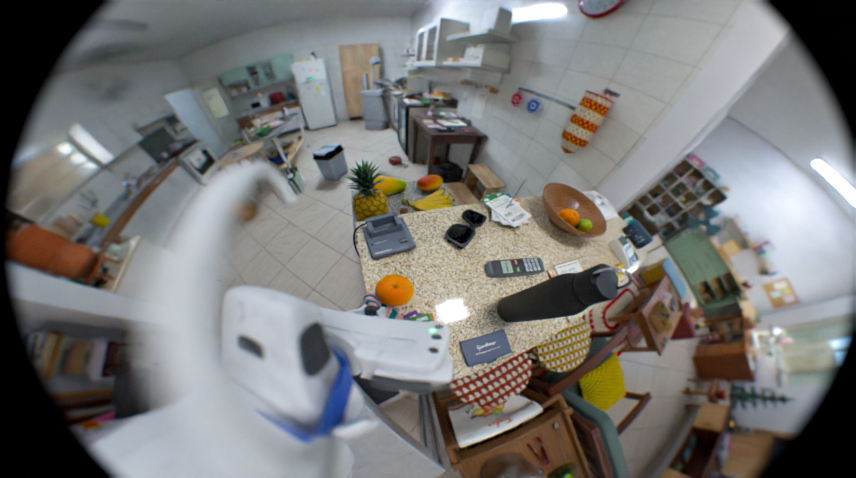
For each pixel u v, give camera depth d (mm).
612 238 544
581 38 333
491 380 466
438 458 182
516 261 410
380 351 114
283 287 1166
